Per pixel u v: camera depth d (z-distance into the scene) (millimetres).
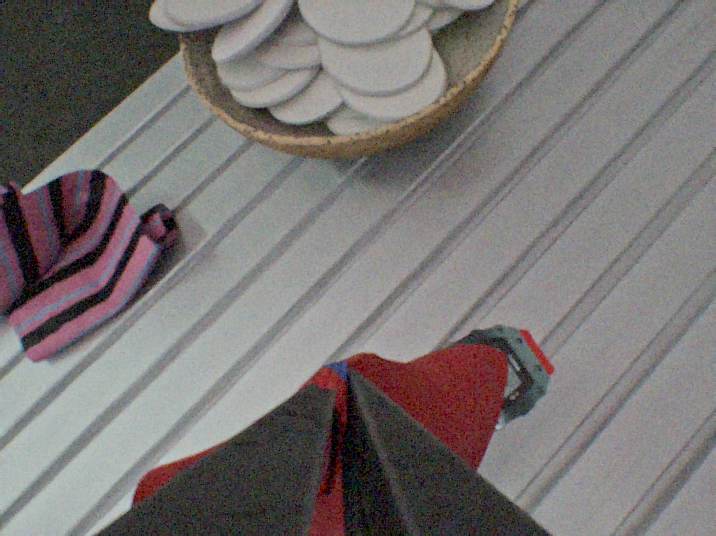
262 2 323
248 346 351
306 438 65
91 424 354
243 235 384
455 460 65
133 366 363
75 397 363
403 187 372
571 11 399
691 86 369
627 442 286
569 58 384
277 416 69
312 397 78
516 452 295
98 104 1576
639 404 291
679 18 377
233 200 397
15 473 351
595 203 339
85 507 333
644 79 365
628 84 366
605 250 327
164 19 327
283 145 306
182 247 391
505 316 324
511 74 389
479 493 58
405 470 61
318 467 59
